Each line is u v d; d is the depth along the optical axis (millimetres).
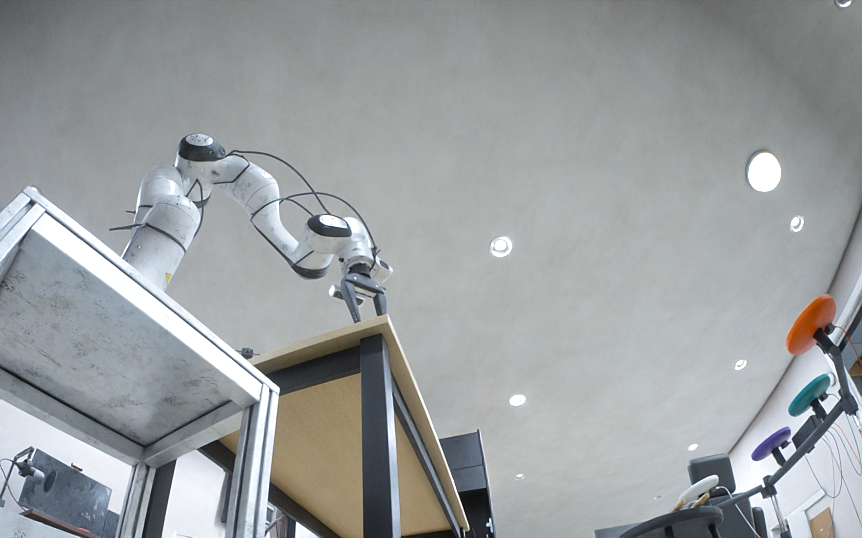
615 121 1213
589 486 4944
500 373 3082
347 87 1275
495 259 2132
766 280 1743
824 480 2138
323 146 1555
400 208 1874
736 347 2412
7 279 384
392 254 2153
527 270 2177
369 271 894
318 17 952
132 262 598
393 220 1945
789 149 835
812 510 2361
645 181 1467
